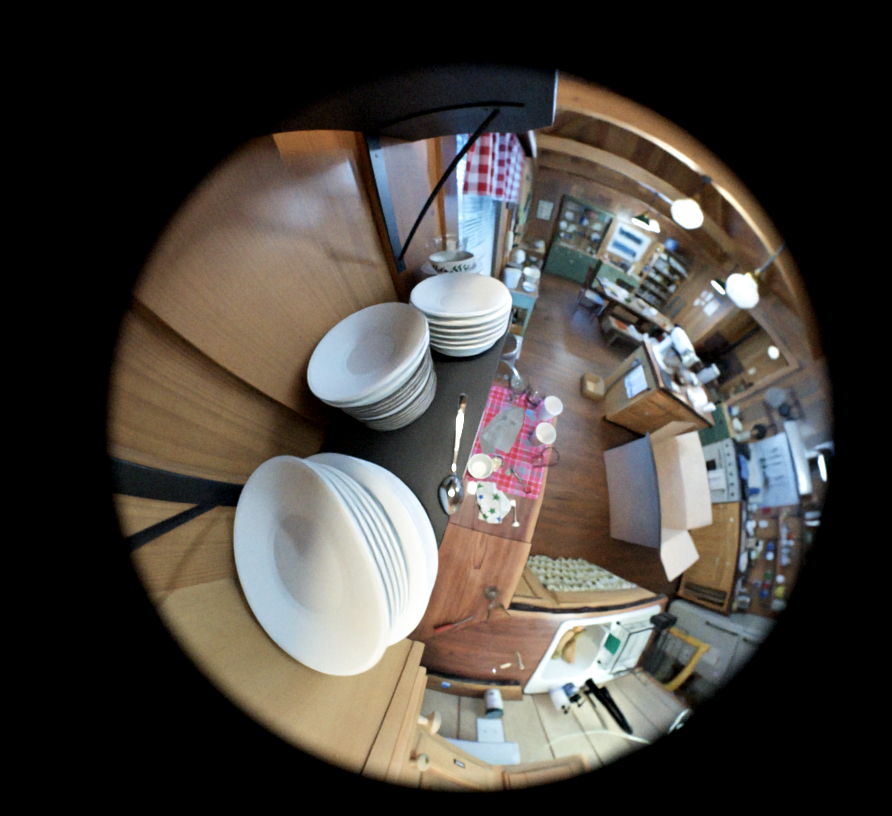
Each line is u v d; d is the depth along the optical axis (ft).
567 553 4.221
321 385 0.512
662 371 3.157
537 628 1.392
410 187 0.497
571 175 3.559
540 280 10.208
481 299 0.871
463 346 0.883
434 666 1.102
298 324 0.477
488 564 1.819
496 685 0.872
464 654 1.229
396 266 0.863
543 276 10.614
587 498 4.866
